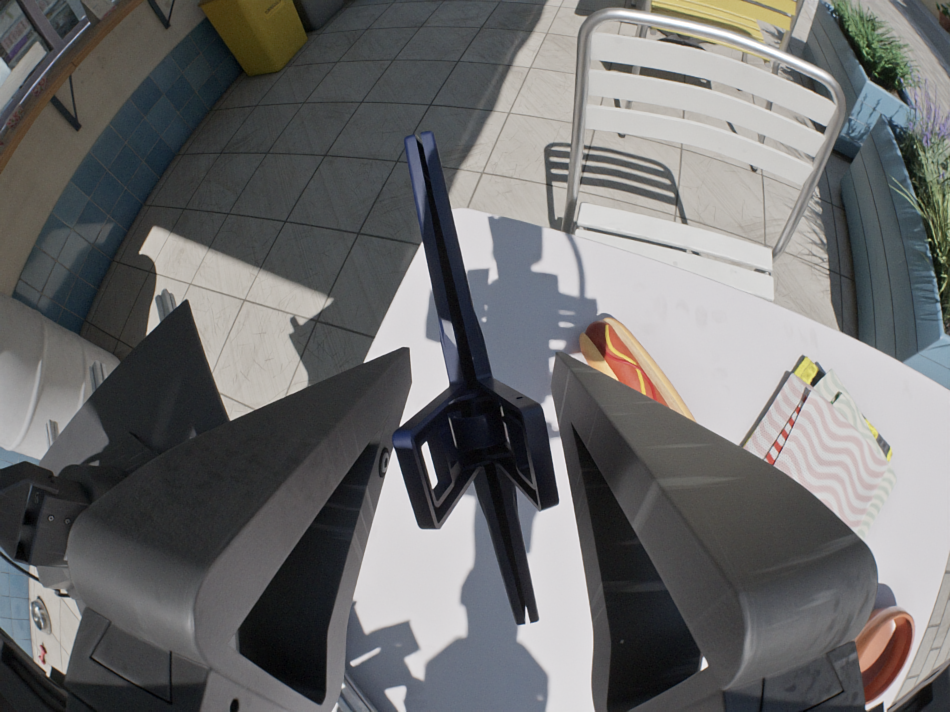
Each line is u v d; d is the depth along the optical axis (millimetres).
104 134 1286
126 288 1501
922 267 677
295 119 1647
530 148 1397
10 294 1045
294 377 1239
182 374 402
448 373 108
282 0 1582
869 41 859
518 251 421
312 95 1692
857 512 271
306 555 68
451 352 107
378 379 80
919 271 692
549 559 329
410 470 81
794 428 313
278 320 1311
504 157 1396
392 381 89
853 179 1065
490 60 1600
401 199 1393
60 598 1079
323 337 1267
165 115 1579
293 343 1276
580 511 80
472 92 1535
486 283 415
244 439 54
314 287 1329
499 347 393
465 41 1677
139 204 1642
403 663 312
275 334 1296
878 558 266
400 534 351
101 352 1225
